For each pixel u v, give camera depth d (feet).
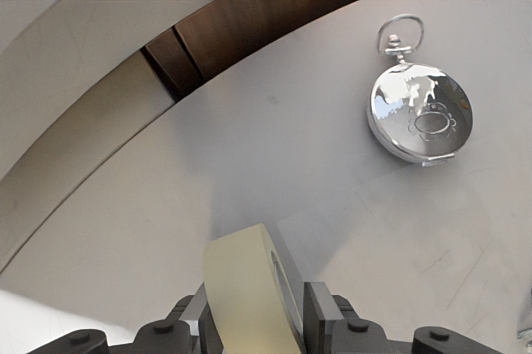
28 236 0.395
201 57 0.377
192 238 0.430
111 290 0.427
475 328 0.499
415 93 0.385
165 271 0.432
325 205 0.443
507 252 0.485
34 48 0.185
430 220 0.463
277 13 0.377
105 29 0.227
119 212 0.410
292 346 0.289
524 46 0.430
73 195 0.396
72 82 0.257
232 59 0.428
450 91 0.392
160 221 0.420
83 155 0.388
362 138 0.433
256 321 0.277
